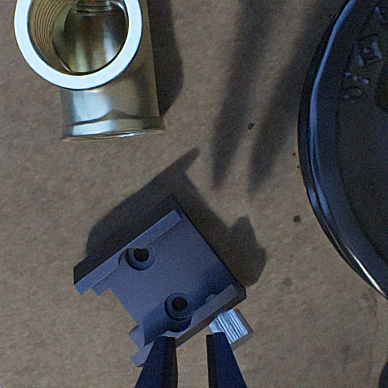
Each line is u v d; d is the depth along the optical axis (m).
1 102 0.179
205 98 0.174
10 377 0.188
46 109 0.178
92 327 0.184
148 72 0.152
